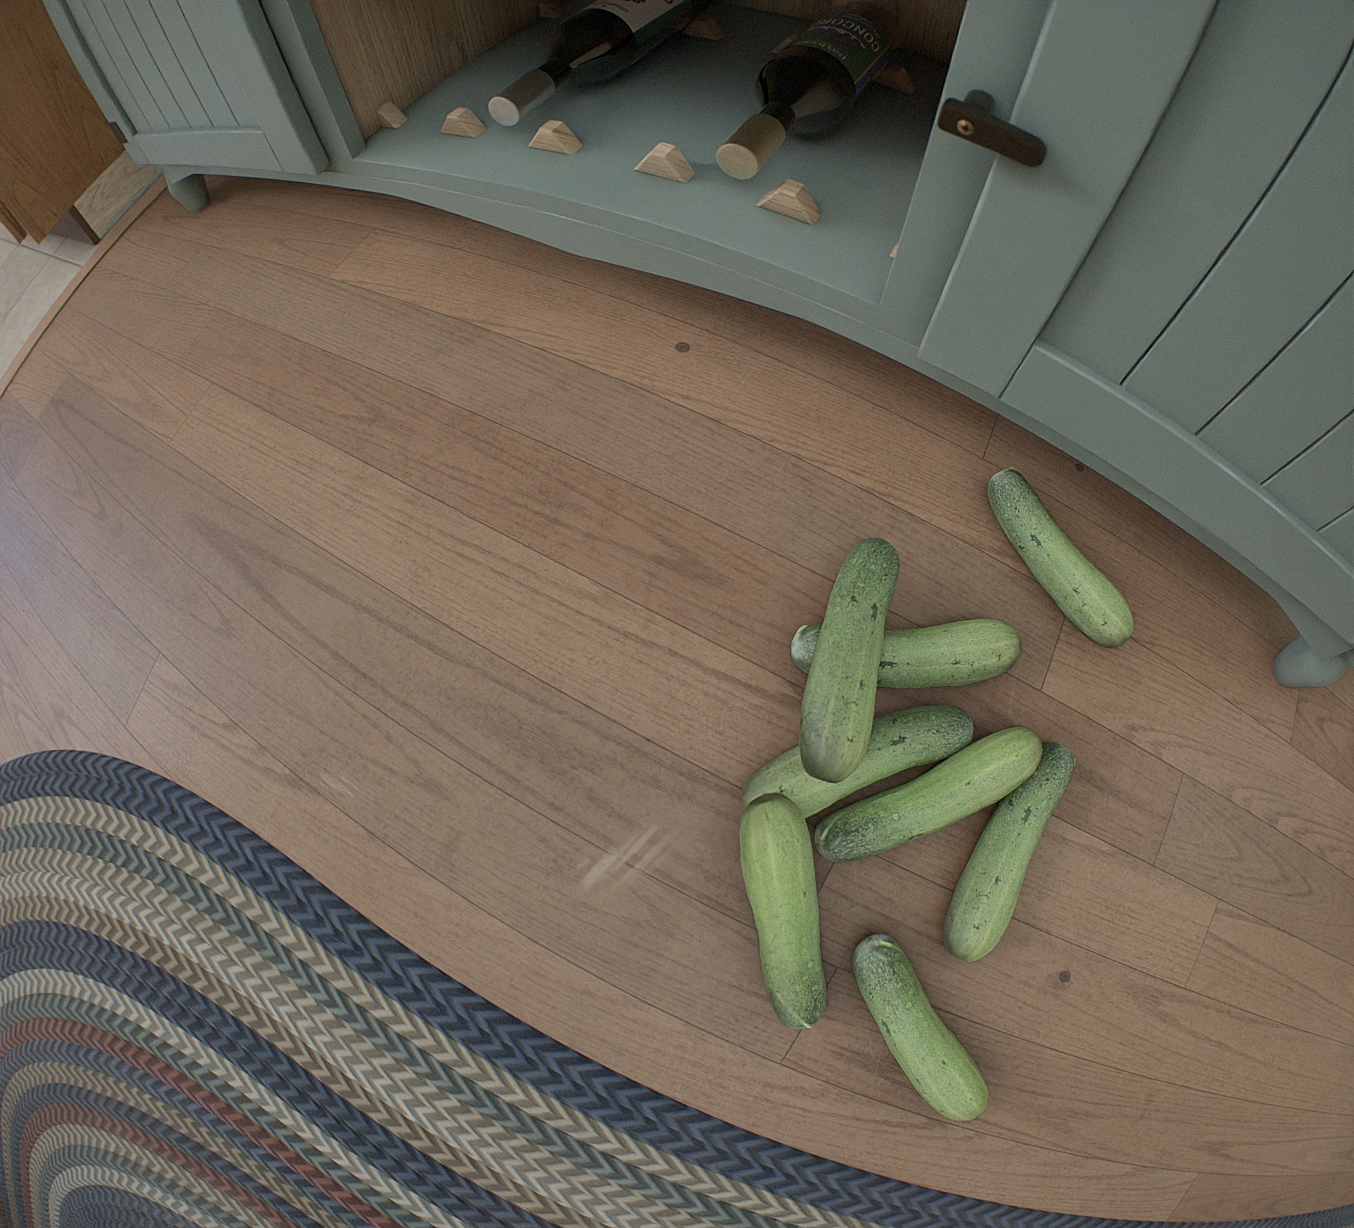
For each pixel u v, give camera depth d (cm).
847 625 42.0
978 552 51.7
